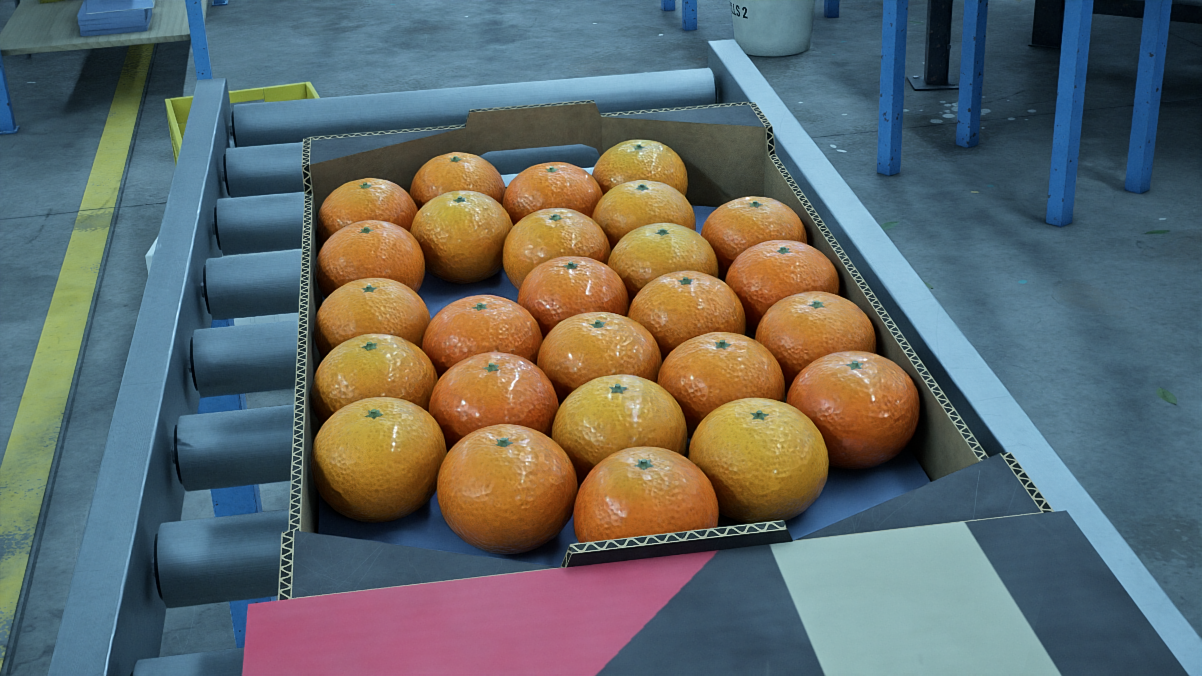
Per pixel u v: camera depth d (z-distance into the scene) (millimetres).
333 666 529
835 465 725
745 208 894
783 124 1420
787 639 535
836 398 712
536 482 661
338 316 802
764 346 782
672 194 924
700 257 858
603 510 643
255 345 1106
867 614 545
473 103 1566
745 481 672
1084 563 568
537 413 724
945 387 1011
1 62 4141
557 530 674
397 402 709
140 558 878
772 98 1485
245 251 1337
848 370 723
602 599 558
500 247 912
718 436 683
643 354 762
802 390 726
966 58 3698
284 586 577
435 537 700
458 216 905
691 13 4932
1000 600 550
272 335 1111
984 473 630
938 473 722
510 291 922
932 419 723
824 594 556
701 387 733
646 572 571
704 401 732
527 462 664
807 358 766
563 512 670
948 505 610
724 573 569
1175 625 771
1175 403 2534
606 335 761
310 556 593
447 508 670
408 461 687
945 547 579
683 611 550
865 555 576
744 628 541
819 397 717
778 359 774
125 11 4248
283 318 2666
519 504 657
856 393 711
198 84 1576
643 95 1586
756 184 1014
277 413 1008
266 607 559
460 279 915
